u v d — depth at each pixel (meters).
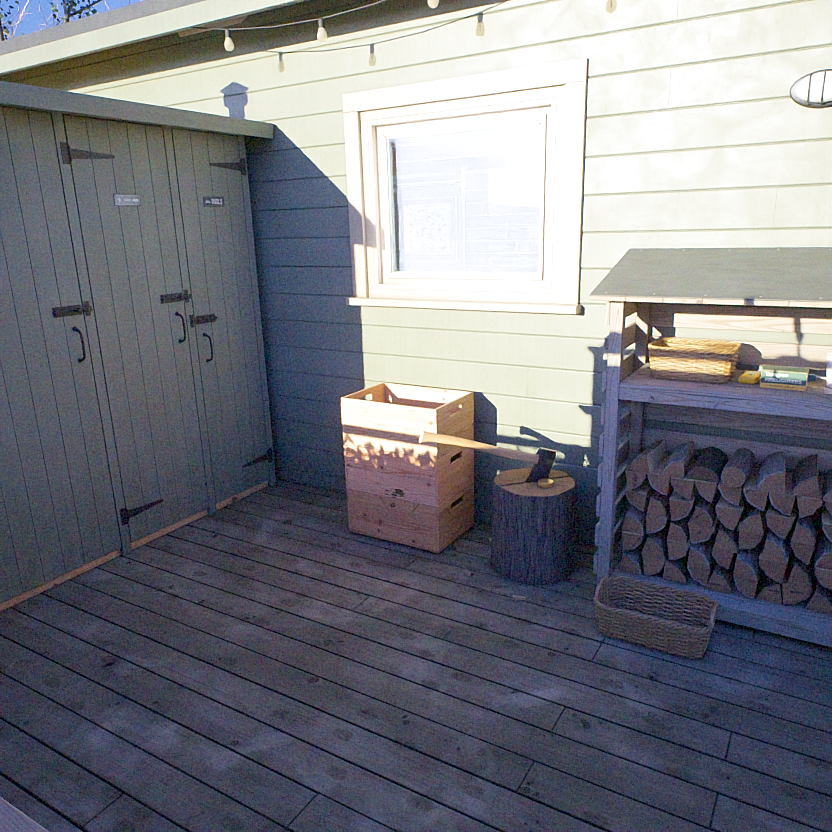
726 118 2.409
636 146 2.582
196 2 3.065
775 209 2.402
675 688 2.146
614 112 2.591
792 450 2.552
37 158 2.585
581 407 2.958
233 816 1.723
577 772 1.830
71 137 2.686
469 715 2.054
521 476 2.903
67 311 2.744
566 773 1.833
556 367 2.971
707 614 2.467
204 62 3.537
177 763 1.900
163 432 3.235
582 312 2.849
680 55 2.432
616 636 2.395
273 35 3.281
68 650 2.432
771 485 2.335
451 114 2.923
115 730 2.033
